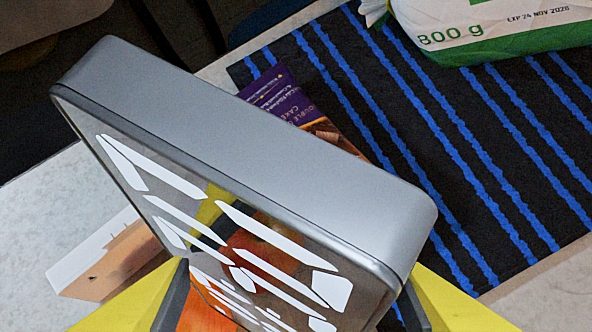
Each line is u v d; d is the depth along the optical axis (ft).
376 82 1.577
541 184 1.384
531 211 1.362
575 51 1.515
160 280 0.376
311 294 0.294
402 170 1.459
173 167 0.239
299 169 0.221
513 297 1.302
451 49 1.386
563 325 1.261
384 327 1.309
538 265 1.322
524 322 1.277
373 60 1.608
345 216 0.210
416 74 1.566
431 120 1.502
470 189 1.409
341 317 0.299
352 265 0.209
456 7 1.245
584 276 1.296
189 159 0.225
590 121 1.429
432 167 1.448
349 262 0.208
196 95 0.242
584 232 1.322
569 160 1.397
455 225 1.378
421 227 0.212
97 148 0.297
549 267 1.316
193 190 0.253
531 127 1.448
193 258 0.436
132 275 1.479
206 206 0.264
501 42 1.316
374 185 0.217
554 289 1.295
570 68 1.497
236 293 0.463
